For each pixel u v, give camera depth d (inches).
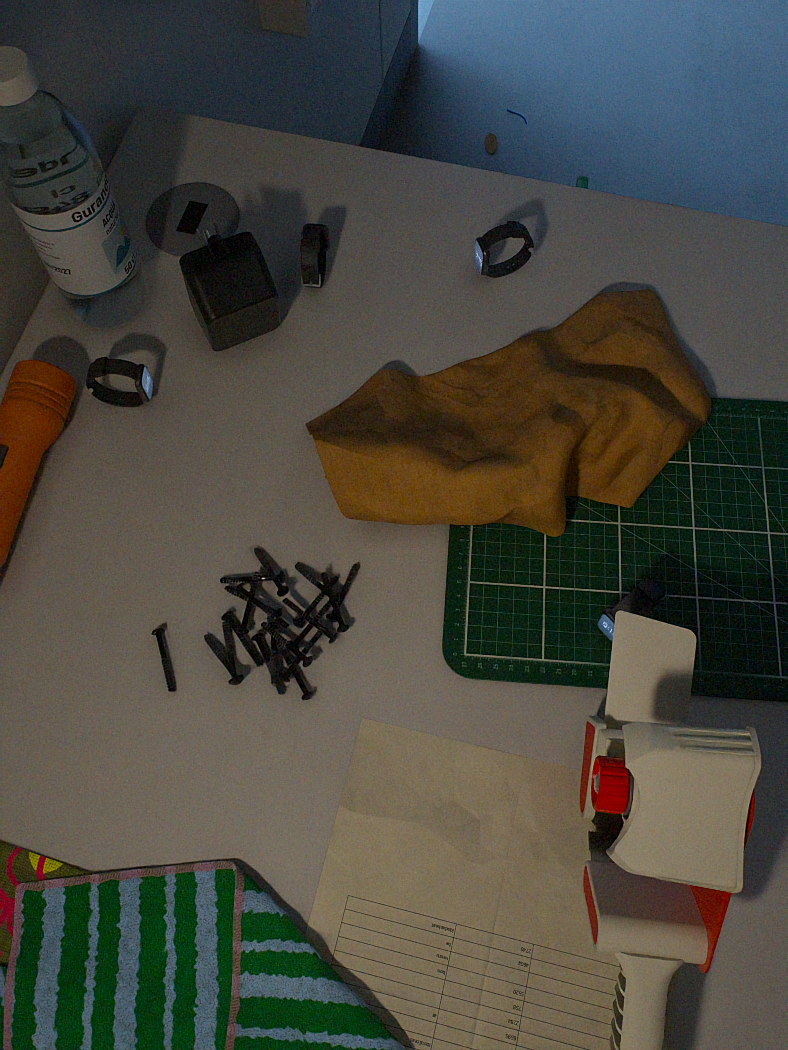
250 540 25.96
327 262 29.76
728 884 16.68
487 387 27.45
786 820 22.69
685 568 25.22
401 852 22.57
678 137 70.26
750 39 74.22
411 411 26.43
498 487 24.18
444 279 29.39
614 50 74.05
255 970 21.34
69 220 24.55
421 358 28.23
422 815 22.91
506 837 22.66
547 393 25.40
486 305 28.96
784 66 72.96
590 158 69.61
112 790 23.32
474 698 24.05
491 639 24.55
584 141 70.30
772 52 73.59
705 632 24.50
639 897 19.62
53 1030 20.79
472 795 23.07
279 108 47.74
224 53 39.78
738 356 28.02
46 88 28.11
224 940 21.69
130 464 26.99
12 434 25.85
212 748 23.68
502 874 22.33
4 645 24.89
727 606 24.77
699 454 26.60
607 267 29.44
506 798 23.03
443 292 29.19
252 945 21.46
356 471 24.67
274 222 30.45
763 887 22.10
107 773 23.49
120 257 26.71
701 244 29.73
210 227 30.32
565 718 23.79
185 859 22.63
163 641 24.84
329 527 26.06
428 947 21.72
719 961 21.49
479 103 72.08
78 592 25.45
